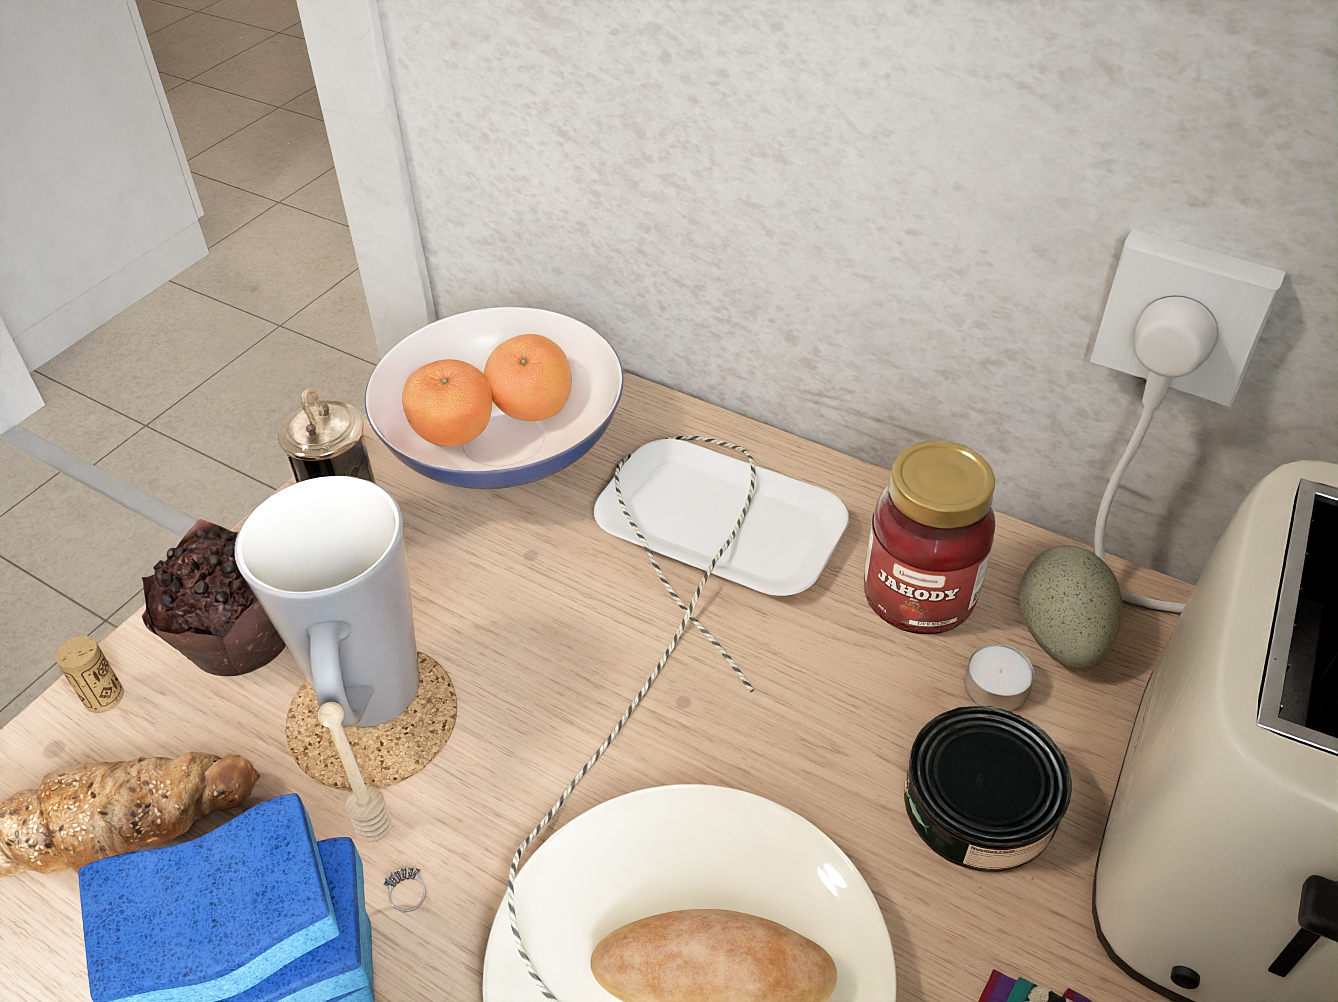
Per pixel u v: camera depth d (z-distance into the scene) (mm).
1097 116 605
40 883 611
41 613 1712
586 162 813
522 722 681
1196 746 475
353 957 501
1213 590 538
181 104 2875
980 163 657
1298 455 665
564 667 709
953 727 639
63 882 612
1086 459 747
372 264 1007
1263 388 651
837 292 769
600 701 691
